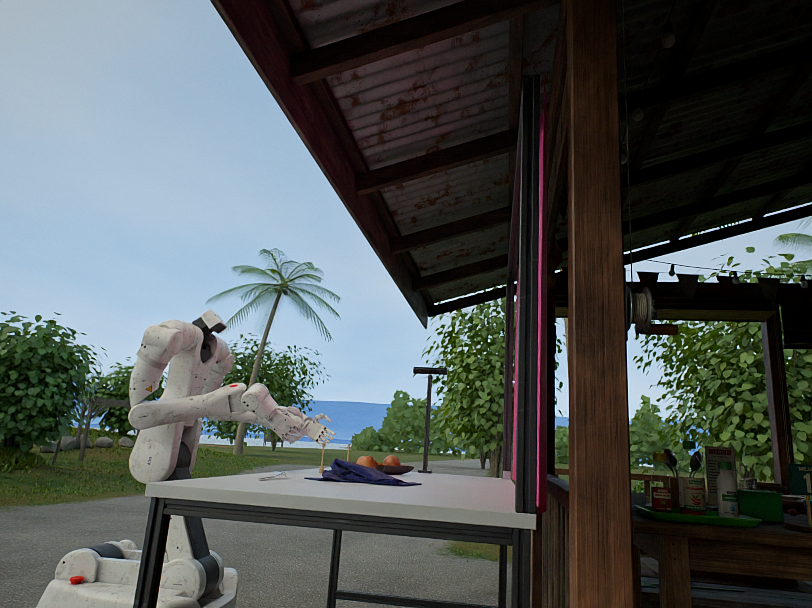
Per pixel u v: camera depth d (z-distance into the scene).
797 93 2.970
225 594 2.013
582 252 1.134
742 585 2.277
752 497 1.581
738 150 3.225
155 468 1.946
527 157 1.279
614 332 1.084
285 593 3.288
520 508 1.095
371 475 1.637
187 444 2.112
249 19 1.567
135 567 1.869
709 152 3.251
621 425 1.040
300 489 1.301
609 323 1.090
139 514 6.002
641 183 3.282
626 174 3.302
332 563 2.604
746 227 4.743
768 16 2.333
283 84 1.807
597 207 1.153
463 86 2.319
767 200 4.514
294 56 1.861
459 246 3.958
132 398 1.864
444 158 2.601
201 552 1.948
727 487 1.449
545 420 1.197
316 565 4.088
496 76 2.305
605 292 1.106
